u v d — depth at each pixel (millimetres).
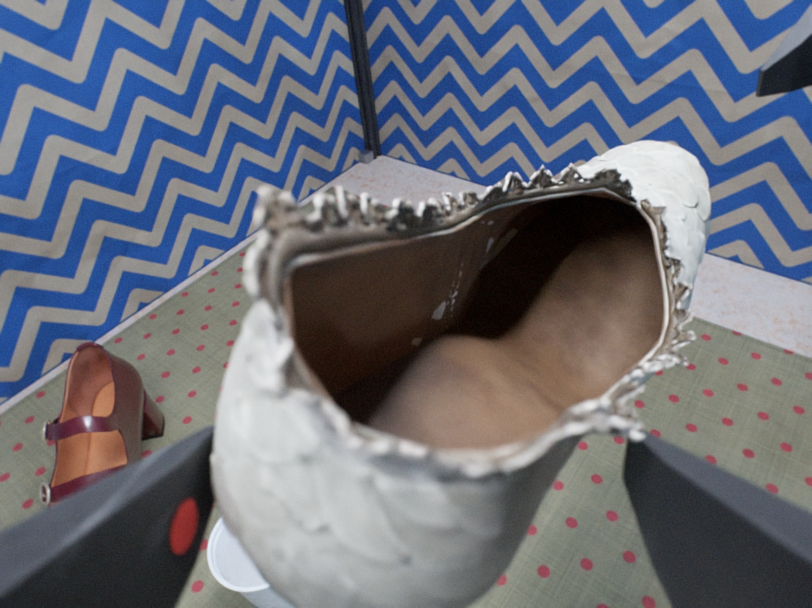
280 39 774
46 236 625
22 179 587
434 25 789
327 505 68
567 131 758
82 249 662
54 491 469
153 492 77
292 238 74
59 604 61
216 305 746
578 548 477
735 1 564
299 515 71
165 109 681
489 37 749
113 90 626
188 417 615
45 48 561
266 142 818
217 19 692
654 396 582
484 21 740
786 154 614
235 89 747
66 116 598
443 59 812
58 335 677
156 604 79
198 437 93
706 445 536
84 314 693
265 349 71
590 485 517
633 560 466
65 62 579
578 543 480
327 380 133
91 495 73
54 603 60
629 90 677
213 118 737
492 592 458
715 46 597
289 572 77
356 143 971
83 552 64
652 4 610
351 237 92
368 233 99
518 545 81
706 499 75
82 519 67
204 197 769
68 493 466
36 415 636
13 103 556
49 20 555
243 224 839
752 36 572
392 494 64
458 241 162
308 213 888
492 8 723
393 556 68
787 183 630
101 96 618
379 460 64
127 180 675
